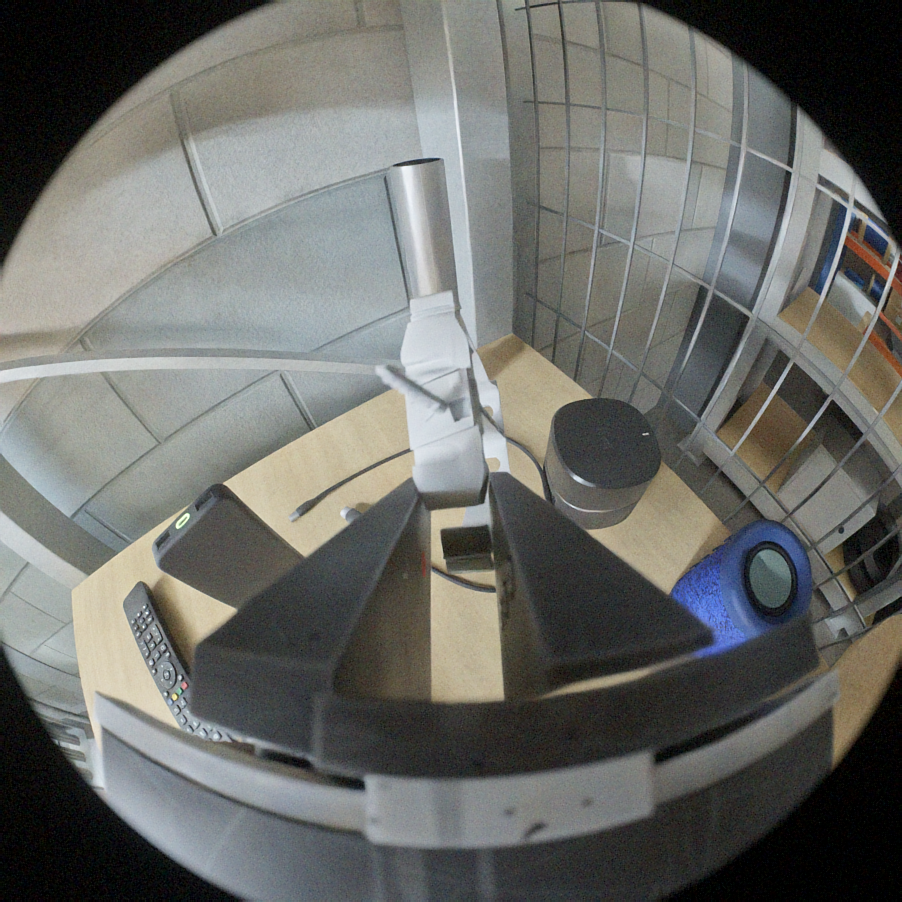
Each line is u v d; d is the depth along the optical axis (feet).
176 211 0.745
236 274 1.048
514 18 0.571
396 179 0.690
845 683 0.195
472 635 0.855
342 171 0.987
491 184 0.976
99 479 1.127
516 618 0.175
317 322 1.390
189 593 0.952
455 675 0.798
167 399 1.178
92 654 0.768
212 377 1.259
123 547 1.422
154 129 0.463
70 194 0.386
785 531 0.552
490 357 1.446
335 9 0.411
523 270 1.613
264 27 0.362
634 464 0.822
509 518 0.240
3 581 0.755
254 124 0.680
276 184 0.897
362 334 1.558
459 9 0.410
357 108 0.815
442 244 0.836
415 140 1.015
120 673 0.747
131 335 0.914
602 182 0.944
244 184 0.830
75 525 1.028
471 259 1.170
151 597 0.887
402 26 0.574
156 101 0.378
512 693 0.200
